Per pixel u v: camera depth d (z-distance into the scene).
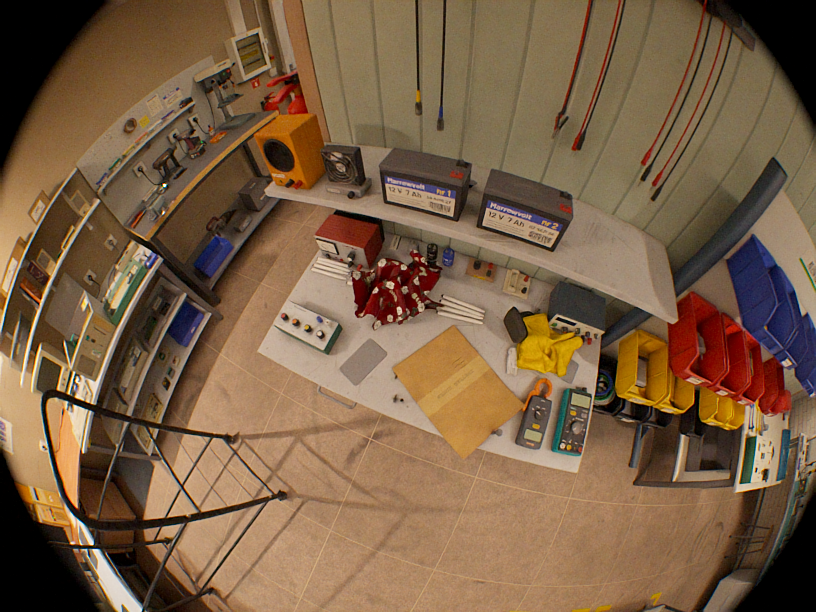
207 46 0.893
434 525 1.112
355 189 0.500
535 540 1.028
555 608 0.753
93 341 0.668
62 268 0.588
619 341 0.732
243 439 1.296
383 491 1.203
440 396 0.665
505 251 0.462
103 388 1.034
